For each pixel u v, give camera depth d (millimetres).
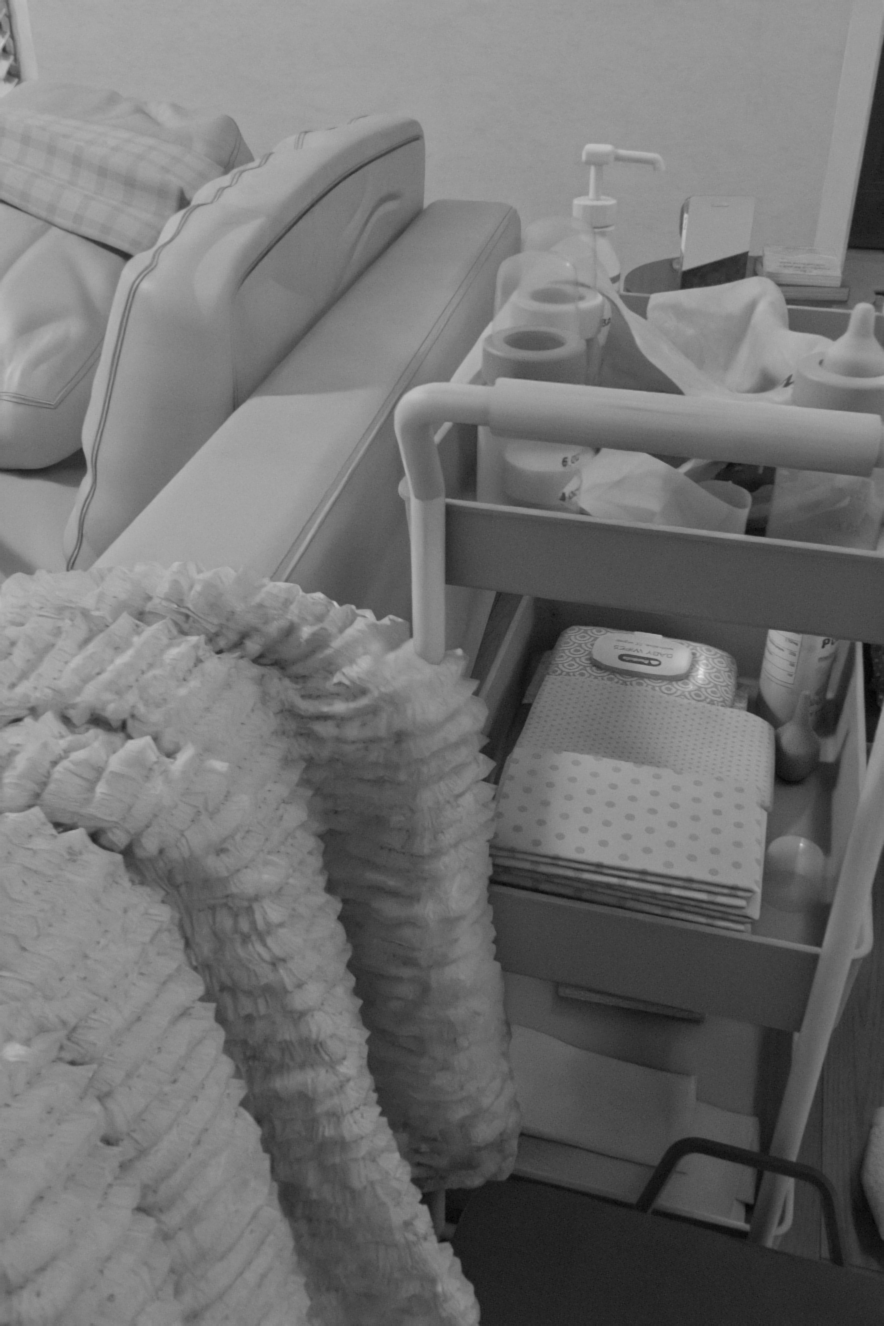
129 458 1118
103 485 1152
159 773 550
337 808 741
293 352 1167
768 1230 880
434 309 1295
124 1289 450
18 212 1567
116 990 502
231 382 1070
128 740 552
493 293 1560
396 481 1074
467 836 734
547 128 2590
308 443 962
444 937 760
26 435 1425
